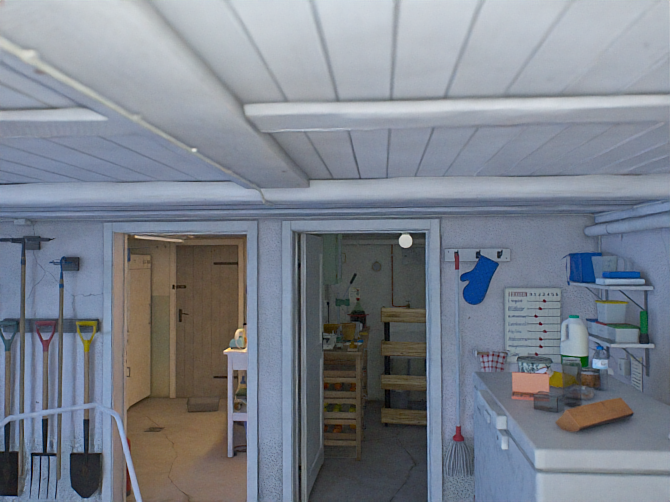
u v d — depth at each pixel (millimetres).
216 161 1460
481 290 3587
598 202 2923
